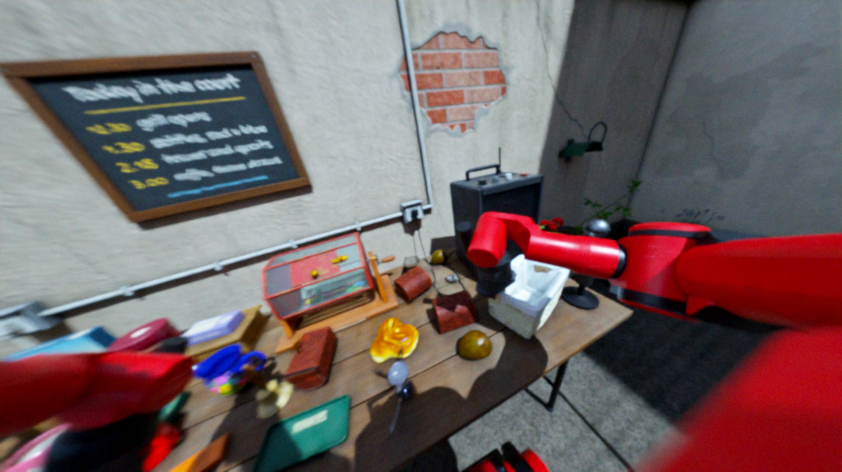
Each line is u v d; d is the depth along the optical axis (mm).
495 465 393
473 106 912
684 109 1327
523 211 669
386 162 860
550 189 1315
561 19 913
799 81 959
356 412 428
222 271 773
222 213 706
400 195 939
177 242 686
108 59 481
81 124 507
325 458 364
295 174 739
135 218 607
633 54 1160
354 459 356
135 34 495
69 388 177
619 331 1140
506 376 443
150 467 385
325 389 486
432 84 812
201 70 555
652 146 1529
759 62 1038
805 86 949
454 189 766
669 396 833
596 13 969
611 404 848
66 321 646
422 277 741
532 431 815
